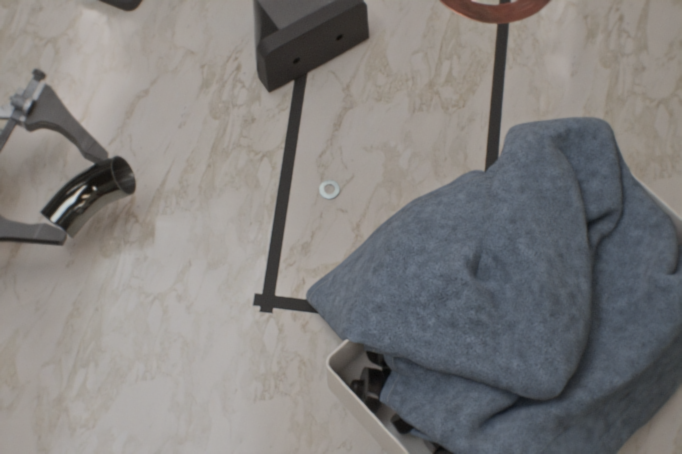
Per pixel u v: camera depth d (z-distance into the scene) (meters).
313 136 0.989
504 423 0.804
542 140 0.846
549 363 0.783
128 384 0.900
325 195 0.964
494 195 0.827
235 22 1.036
